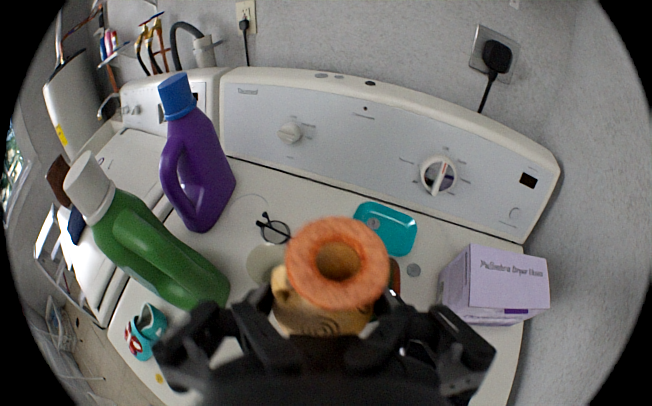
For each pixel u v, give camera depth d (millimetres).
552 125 330
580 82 183
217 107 475
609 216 123
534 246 353
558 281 230
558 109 296
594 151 174
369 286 91
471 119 316
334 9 398
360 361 59
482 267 230
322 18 424
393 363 65
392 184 404
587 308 119
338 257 120
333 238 106
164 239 180
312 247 101
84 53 447
